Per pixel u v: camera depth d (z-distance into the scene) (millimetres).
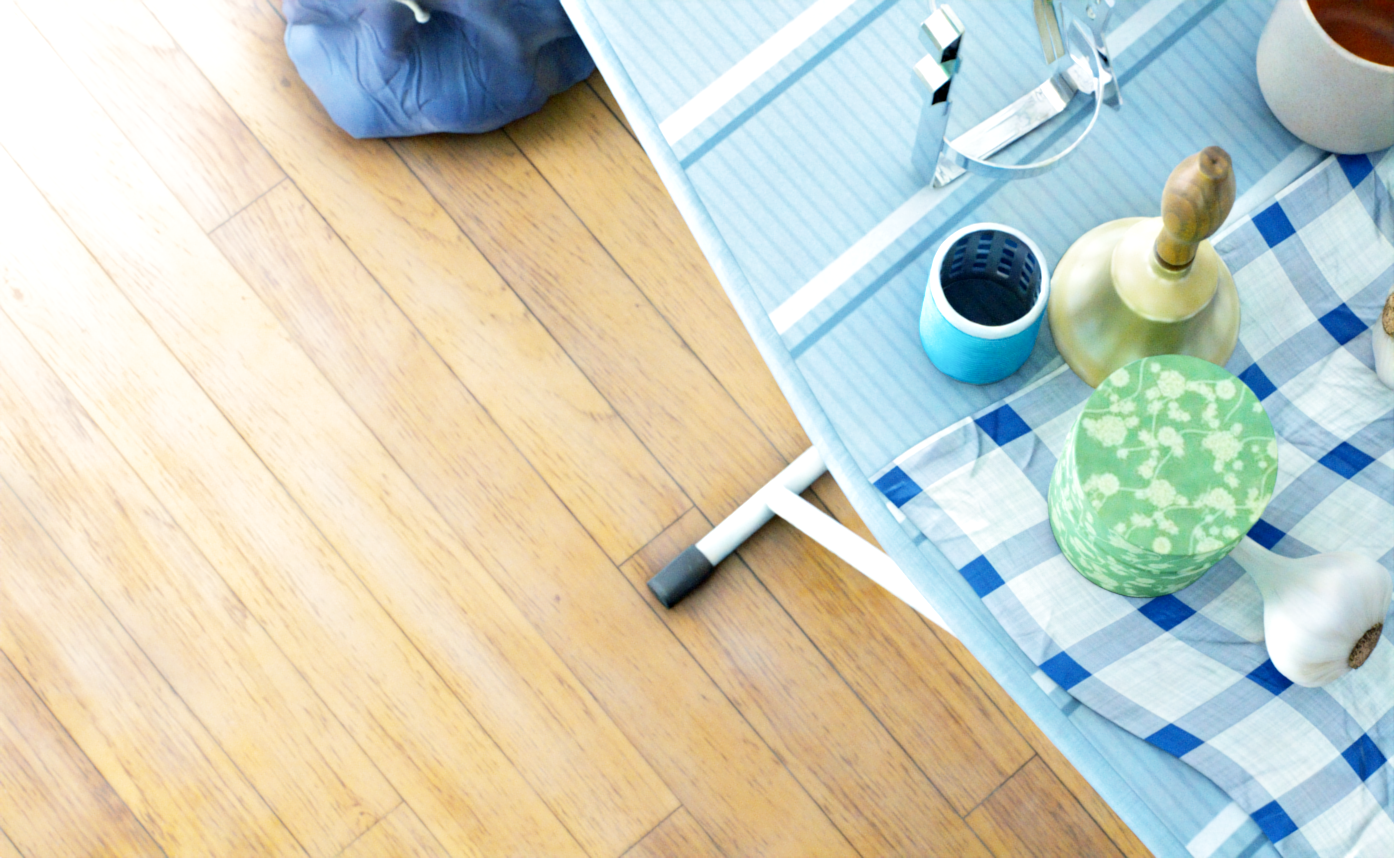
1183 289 820
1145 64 903
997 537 850
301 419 1707
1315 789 846
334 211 1747
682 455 1742
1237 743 845
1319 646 803
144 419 1691
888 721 1719
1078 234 883
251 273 1727
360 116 1712
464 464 1717
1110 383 782
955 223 877
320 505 1695
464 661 1684
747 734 1702
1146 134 897
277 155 1750
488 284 1751
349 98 1705
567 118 1790
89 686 1642
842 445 852
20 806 1617
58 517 1666
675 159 868
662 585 1689
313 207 1745
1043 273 812
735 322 1772
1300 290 890
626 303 1763
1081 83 872
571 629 1701
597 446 1735
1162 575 801
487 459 1720
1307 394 881
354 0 1594
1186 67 906
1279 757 846
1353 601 802
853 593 1737
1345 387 884
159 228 1724
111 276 1711
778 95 879
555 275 1760
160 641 1656
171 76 1752
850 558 1604
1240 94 906
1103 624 849
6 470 1668
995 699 1734
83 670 1644
